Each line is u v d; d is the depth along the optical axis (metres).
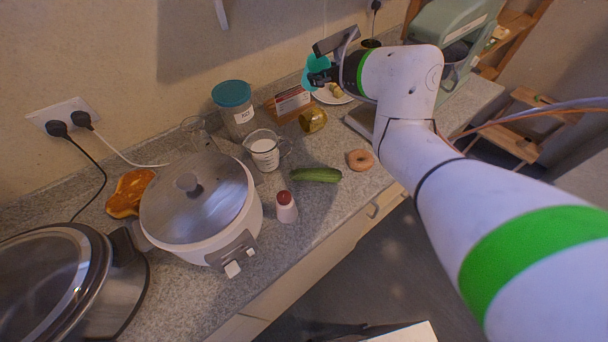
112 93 0.617
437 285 1.357
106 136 0.674
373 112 0.842
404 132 0.390
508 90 1.781
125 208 0.636
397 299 1.318
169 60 0.652
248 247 0.532
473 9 0.674
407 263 1.431
